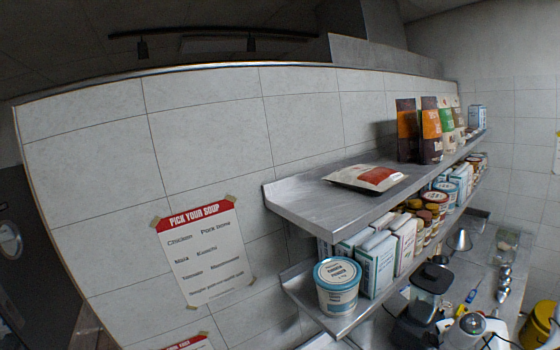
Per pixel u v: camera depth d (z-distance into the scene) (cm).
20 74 93.5
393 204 47.9
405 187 51.3
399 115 69.4
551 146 88.7
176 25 120.2
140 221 45.4
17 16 49.4
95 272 40.2
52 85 136.4
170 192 48.4
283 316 72.6
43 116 31.4
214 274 56.5
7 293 77.0
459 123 78.3
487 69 115.5
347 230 40.0
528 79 92.3
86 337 145.4
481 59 116.8
